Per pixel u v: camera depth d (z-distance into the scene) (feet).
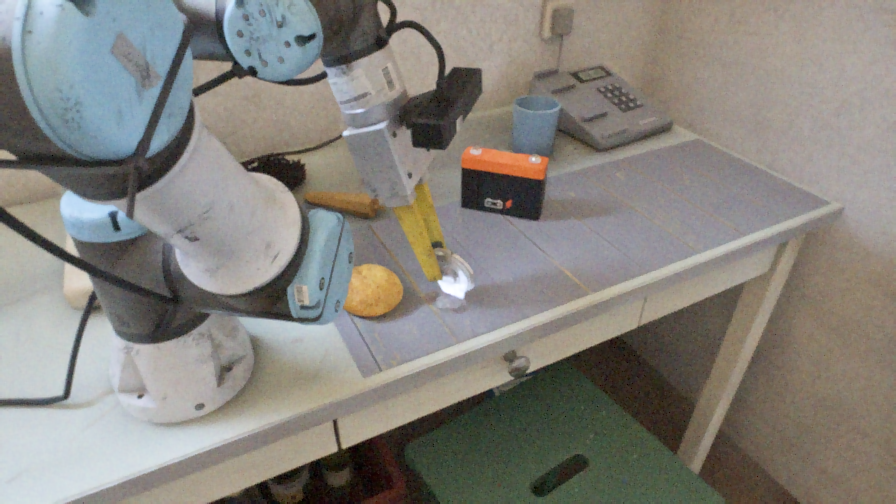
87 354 1.890
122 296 1.457
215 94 2.898
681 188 2.820
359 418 2.012
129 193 0.696
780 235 2.533
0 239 2.453
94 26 0.624
